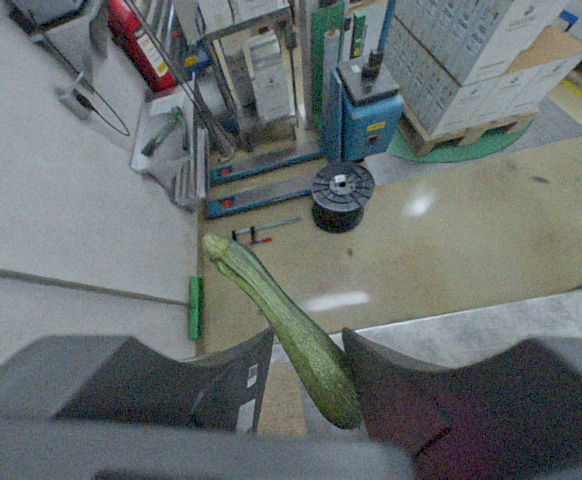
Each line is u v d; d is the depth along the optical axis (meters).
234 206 1.530
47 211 0.598
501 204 1.253
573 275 1.047
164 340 0.943
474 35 0.960
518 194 1.258
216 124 1.691
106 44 0.925
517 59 1.083
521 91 1.168
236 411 0.069
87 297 0.655
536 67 1.054
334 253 1.330
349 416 0.105
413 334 0.317
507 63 1.011
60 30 0.644
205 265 1.468
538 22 0.875
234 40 2.757
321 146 1.601
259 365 0.099
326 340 0.125
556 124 1.393
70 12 0.632
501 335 0.296
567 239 1.115
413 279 1.181
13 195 0.531
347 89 1.044
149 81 1.283
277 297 0.137
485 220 1.234
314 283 1.278
